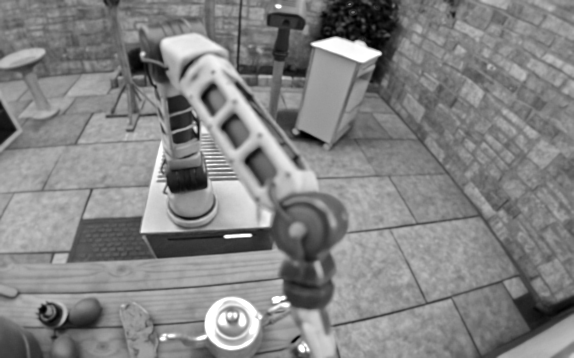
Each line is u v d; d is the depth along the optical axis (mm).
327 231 271
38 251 1352
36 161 1838
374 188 2122
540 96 1493
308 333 293
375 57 1893
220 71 334
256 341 470
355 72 1797
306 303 294
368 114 3000
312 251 278
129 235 1539
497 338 1336
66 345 450
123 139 2149
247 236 1015
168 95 495
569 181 1358
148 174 1905
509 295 1555
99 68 2962
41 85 2678
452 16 2096
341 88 1942
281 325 603
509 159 1782
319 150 2375
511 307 1491
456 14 2065
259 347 562
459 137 2247
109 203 1678
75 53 2740
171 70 387
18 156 1846
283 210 291
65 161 1883
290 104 2902
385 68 3256
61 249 1392
